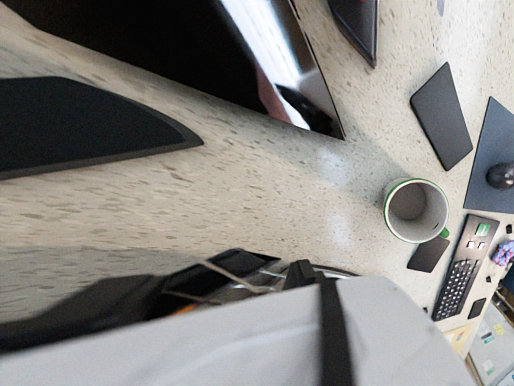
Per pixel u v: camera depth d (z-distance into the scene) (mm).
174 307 87
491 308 1425
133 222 146
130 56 114
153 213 146
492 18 192
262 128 143
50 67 122
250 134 143
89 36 111
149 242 152
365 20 137
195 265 91
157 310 87
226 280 91
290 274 102
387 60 159
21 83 117
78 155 126
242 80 121
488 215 336
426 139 201
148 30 110
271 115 131
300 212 172
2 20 118
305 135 152
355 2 133
